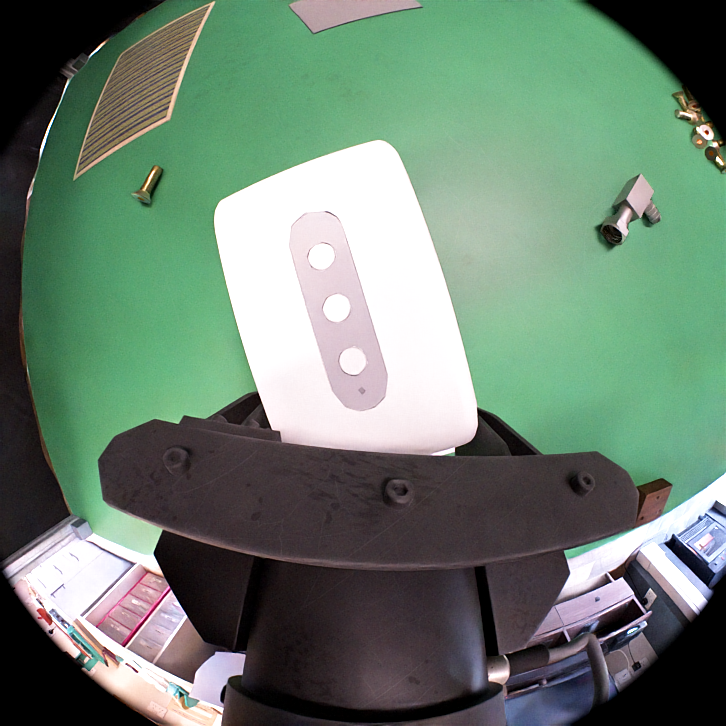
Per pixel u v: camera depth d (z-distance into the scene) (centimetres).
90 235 28.3
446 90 22.2
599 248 23.1
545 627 86.6
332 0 20.0
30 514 26.8
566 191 22.7
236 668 66.5
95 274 29.0
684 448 24.4
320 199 8.1
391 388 8.7
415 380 8.6
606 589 91.0
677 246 21.2
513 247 24.3
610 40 15.5
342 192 8.0
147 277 28.1
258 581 5.6
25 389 34.0
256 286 8.6
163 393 29.8
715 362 22.1
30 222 29.8
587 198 22.4
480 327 25.6
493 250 24.5
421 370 8.5
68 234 28.8
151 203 26.9
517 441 9.6
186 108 24.7
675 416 24.1
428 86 22.3
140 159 26.2
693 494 24.8
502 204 23.8
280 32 22.0
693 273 21.3
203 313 27.9
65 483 36.7
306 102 23.8
